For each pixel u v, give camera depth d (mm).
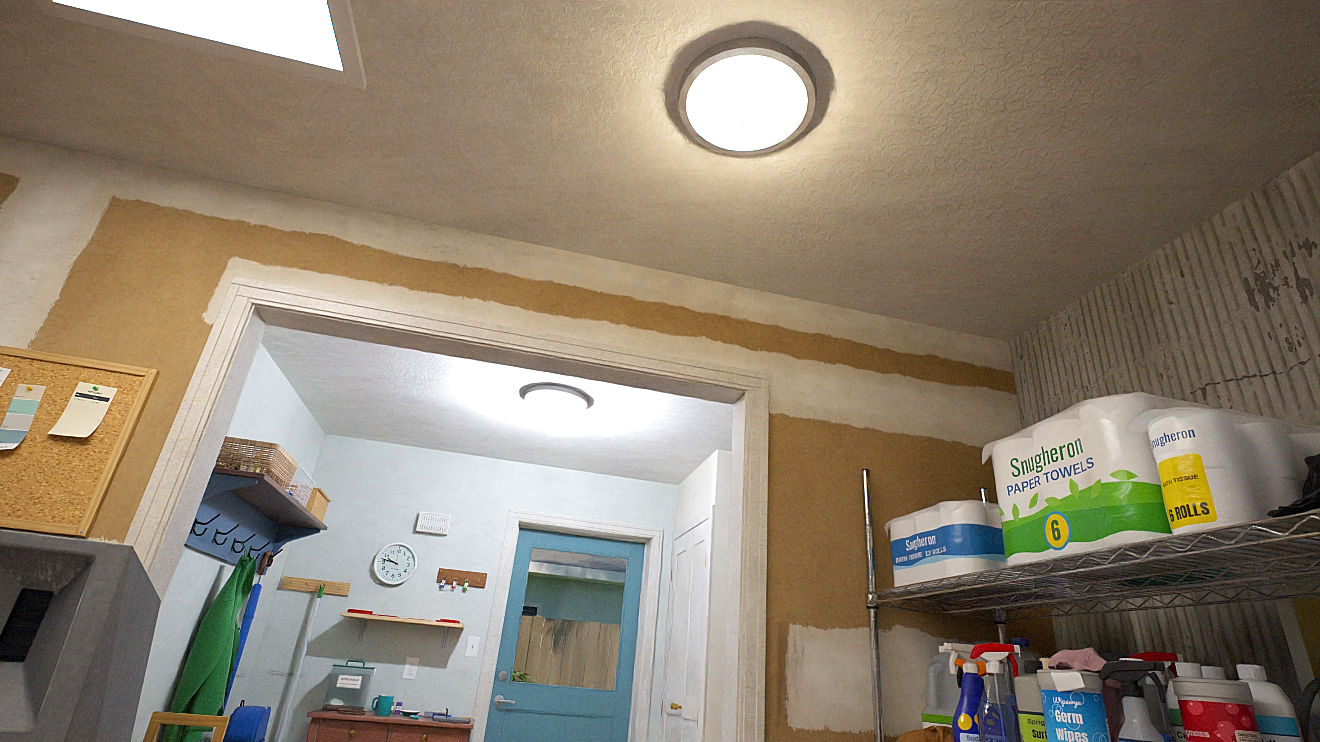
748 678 1792
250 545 3331
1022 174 1720
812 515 2038
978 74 1459
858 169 1752
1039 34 1361
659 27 1419
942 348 2415
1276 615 1491
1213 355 1731
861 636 1925
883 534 2069
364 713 3525
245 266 1928
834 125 1624
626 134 1708
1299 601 1395
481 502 4374
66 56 1628
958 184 1772
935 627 1989
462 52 1520
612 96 1599
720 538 3725
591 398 3374
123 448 1658
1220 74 1410
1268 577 1138
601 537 4606
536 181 1902
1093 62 1409
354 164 1901
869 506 2049
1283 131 1529
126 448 1671
